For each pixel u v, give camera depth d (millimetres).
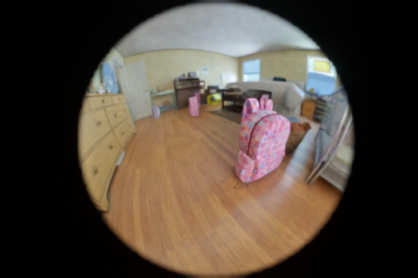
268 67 2664
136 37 779
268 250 172
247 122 438
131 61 1503
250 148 445
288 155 707
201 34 1504
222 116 1788
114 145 628
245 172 504
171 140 1061
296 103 1066
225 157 765
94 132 336
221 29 1308
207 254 195
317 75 1298
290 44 1274
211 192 493
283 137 422
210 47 2407
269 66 2606
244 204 411
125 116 1026
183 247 214
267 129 354
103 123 473
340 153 248
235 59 3516
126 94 1870
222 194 479
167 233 262
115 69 1274
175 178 582
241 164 499
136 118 2390
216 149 869
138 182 510
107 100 534
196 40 1806
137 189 457
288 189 430
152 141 1064
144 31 727
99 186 261
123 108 970
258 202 407
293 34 794
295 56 1569
